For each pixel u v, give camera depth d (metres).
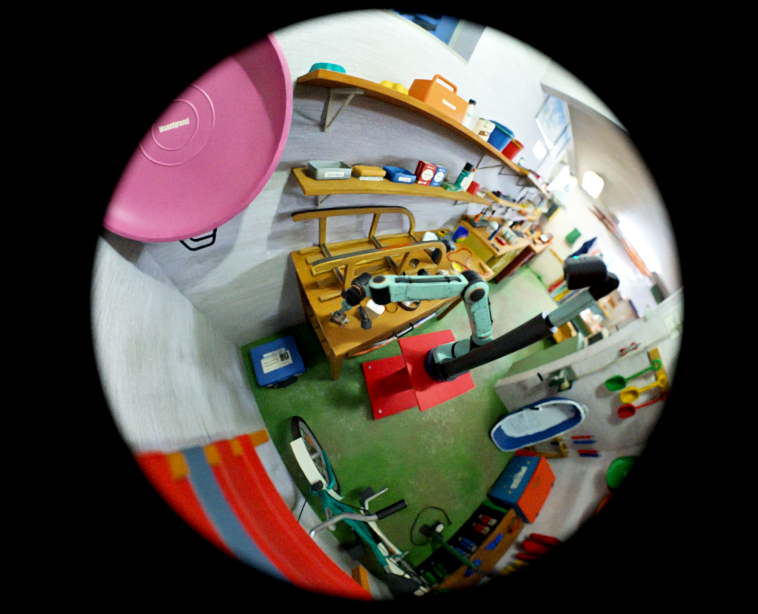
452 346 0.653
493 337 1.978
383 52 0.250
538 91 0.459
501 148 0.640
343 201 0.722
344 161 0.565
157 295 0.355
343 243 0.871
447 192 0.779
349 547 0.575
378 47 0.230
